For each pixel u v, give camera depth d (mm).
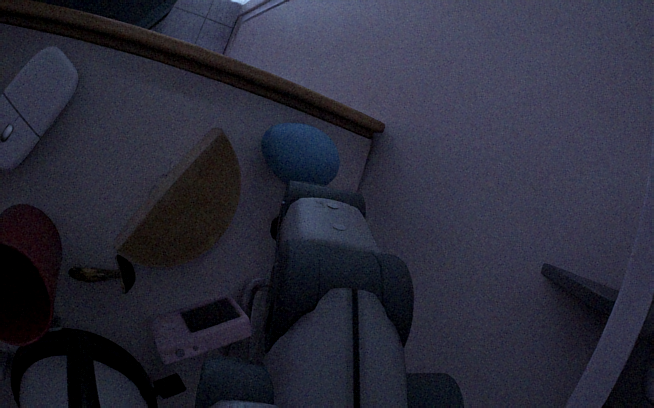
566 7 243
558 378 207
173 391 310
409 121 391
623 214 195
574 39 238
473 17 336
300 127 323
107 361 279
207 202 304
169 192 282
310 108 371
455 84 347
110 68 253
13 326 180
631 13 184
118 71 258
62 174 249
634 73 189
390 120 415
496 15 312
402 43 420
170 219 288
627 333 95
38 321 195
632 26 185
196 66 296
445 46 364
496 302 271
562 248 234
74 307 275
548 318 230
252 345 382
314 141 320
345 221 61
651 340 110
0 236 159
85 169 261
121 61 257
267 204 371
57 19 199
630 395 150
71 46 225
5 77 193
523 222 267
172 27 891
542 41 267
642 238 99
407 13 421
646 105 181
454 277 311
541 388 216
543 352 225
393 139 405
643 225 99
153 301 323
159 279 323
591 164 223
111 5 591
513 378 239
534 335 236
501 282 272
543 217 253
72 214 262
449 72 355
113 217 285
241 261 369
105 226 282
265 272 388
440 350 303
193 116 307
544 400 210
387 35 445
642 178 184
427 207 351
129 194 290
